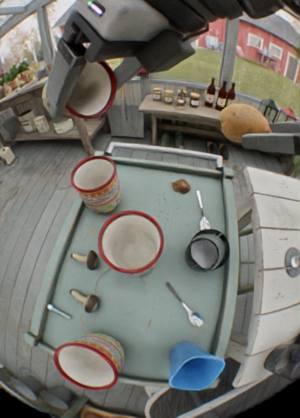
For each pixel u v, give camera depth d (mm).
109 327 192
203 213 318
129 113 1385
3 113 1414
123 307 217
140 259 265
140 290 236
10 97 851
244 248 854
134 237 279
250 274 739
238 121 200
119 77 173
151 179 386
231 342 199
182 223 313
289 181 316
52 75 90
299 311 115
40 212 1084
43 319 178
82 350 142
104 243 203
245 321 550
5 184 1300
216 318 189
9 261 810
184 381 77
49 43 873
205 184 371
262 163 1331
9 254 846
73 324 189
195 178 383
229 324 165
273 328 118
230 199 320
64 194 1184
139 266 256
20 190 1234
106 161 292
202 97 1207
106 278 250
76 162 1408
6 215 1062
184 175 390
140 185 376
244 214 387
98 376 90
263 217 262
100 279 249
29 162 1482
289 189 299
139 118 1412
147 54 82
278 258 204
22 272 776
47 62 1048
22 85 946
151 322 198
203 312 201
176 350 141
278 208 270
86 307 191
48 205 1123
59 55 70
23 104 1526
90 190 240
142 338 179
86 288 237
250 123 195
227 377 150
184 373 100
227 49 756
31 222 1027
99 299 225
